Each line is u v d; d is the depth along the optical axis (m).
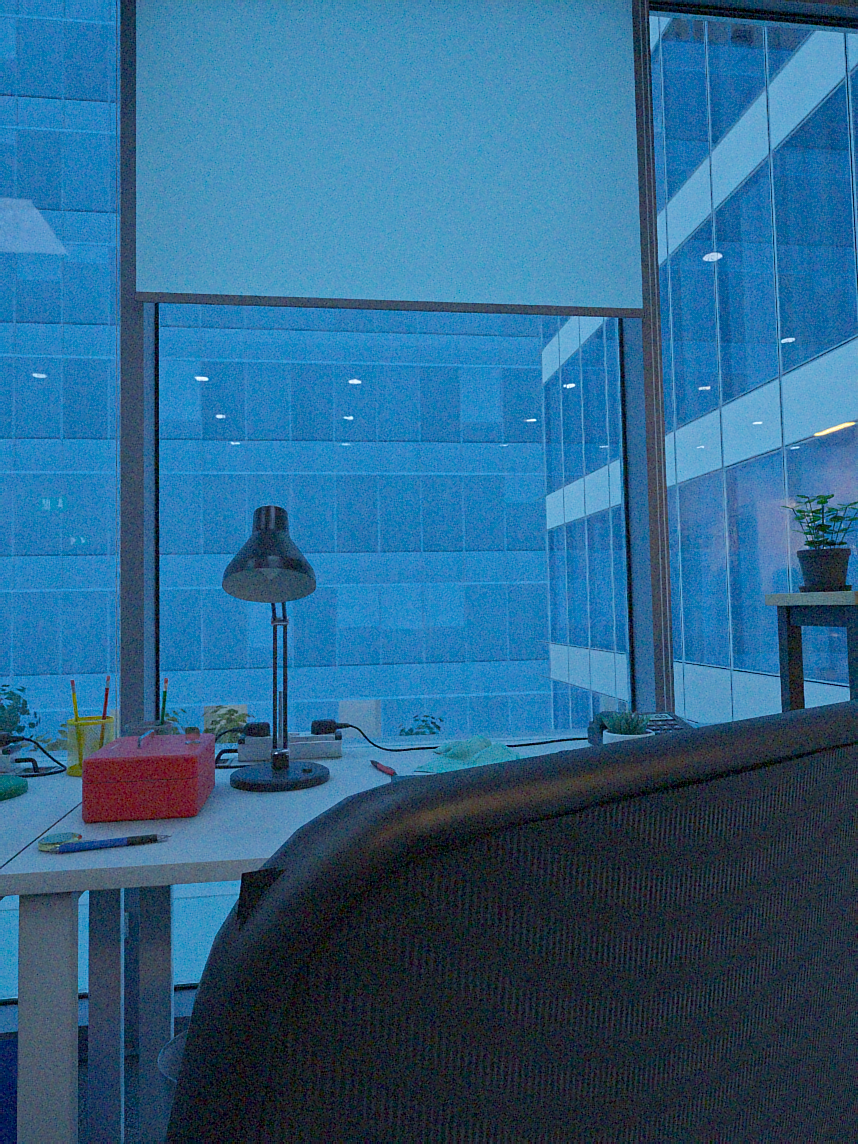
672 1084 0.288
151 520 1.977
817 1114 0.364
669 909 0.280
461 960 0.230
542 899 0.245
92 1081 1.475
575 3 2.089
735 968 0.307
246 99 1.953
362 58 2.000
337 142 1.979
